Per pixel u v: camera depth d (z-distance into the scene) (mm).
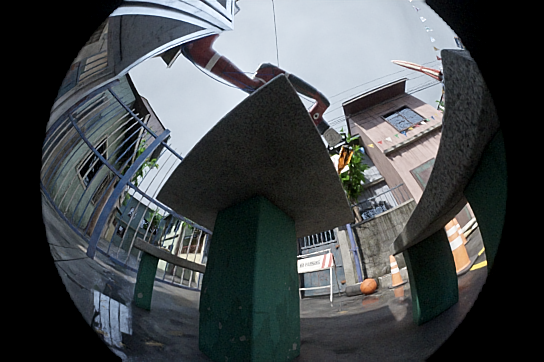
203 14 76
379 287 1407
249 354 156
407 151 2544
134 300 320
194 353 157
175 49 2595
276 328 261
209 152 376
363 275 1896
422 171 2001
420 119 2530
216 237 515
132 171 1099
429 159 1956
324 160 398
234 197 540
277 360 175
